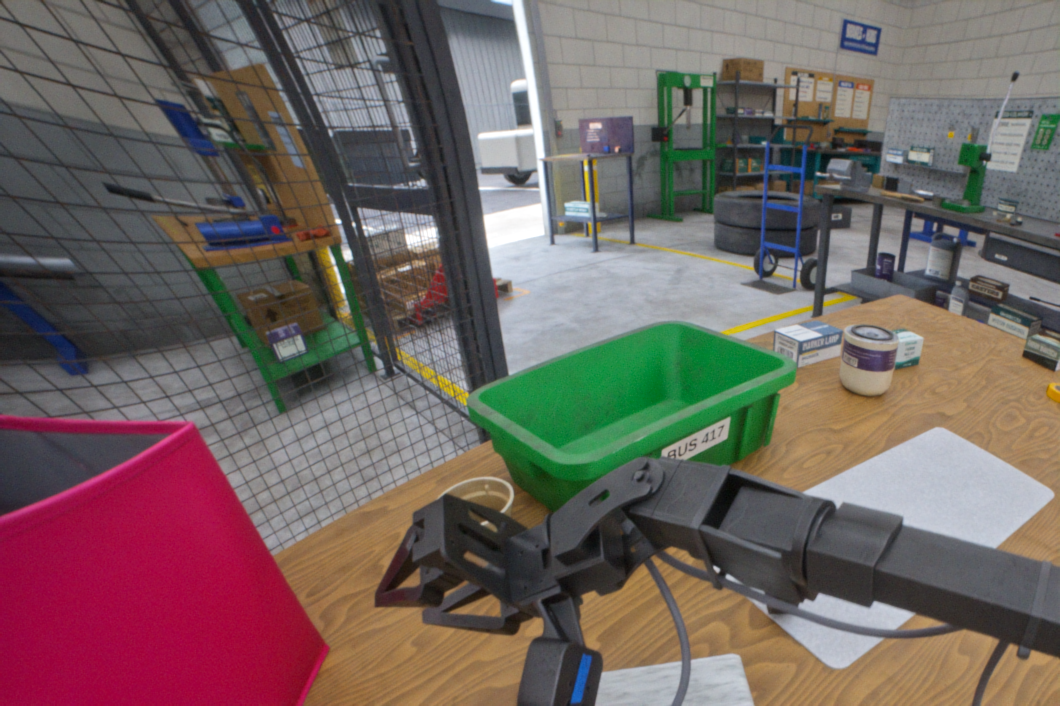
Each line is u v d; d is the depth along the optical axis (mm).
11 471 391
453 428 2519
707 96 5701
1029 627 229
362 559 656
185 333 3918
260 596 437
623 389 845
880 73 7648
